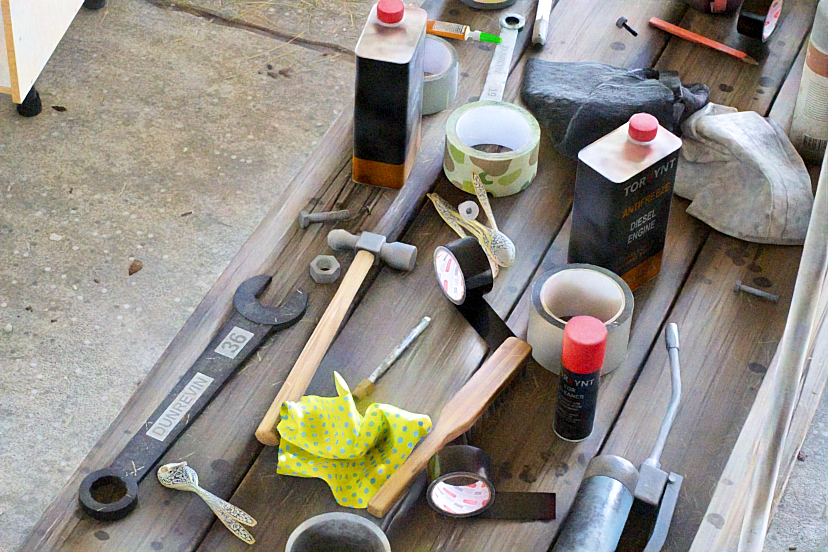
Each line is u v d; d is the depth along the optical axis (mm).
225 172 3837
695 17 2783
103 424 3370
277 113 3968
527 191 2512
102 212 3745
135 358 3481
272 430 2185
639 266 2367
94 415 3384
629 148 2277
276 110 3974
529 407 2251
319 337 2288
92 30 4138
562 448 2209
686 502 2160
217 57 4088
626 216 2282
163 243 3690
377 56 2383
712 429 2236
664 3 2804
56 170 3824
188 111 3963
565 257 2428
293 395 2224
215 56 4090
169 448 2182
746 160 2475
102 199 3770
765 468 1589
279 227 2448
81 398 3410
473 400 2203
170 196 3783
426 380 2276
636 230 2315
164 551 2089
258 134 3920
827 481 3334
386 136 2452
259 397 2248
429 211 2479
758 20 2702
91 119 3935
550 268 2413
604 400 2263
